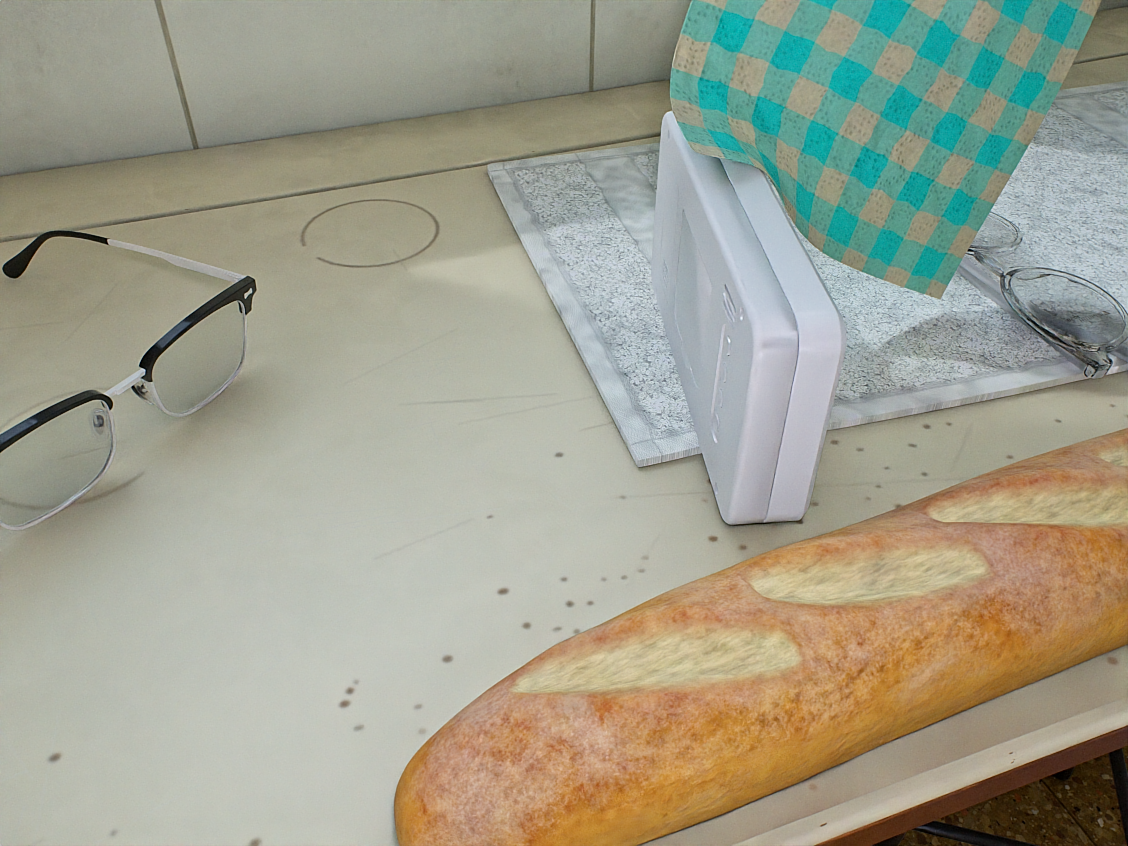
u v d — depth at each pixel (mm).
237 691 295
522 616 316
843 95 383
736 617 255
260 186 542
